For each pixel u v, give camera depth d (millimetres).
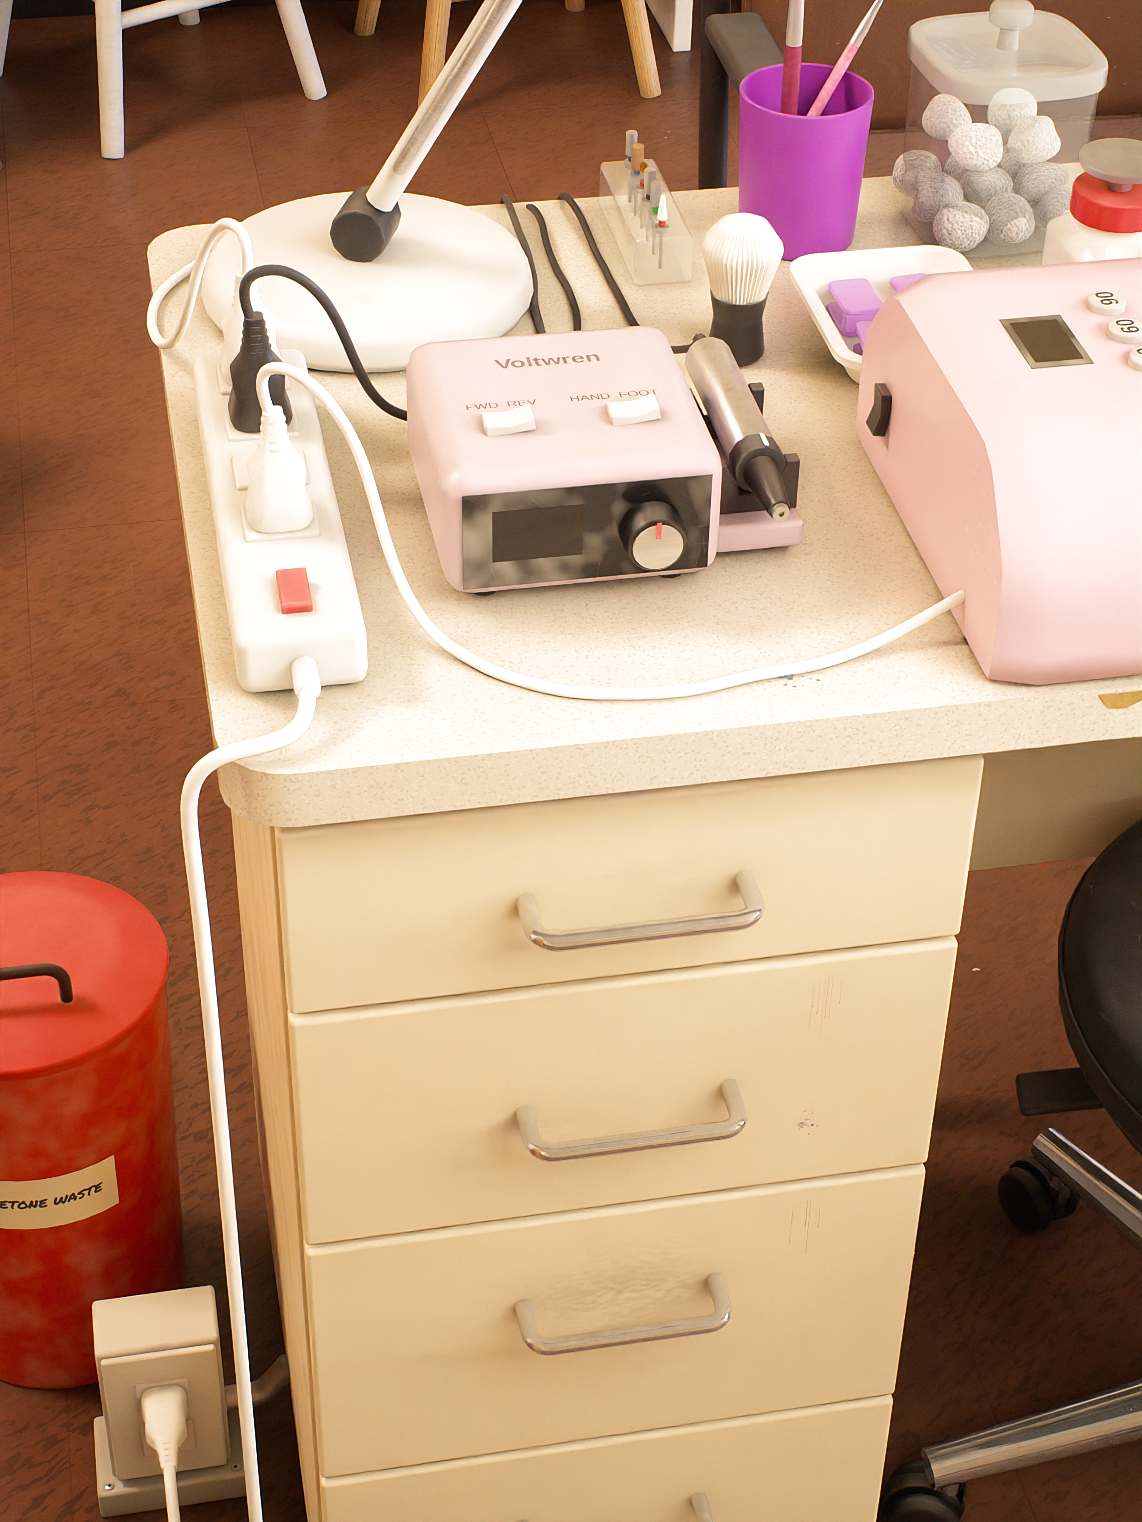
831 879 1184
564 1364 1359
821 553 1194
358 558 1184
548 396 1163
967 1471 1617
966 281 1182
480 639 1135
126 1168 1656
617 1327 1349
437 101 1290
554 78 3477
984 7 1928
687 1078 1246
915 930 1215
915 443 1180
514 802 1090
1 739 2317
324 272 1345
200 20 3610
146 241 3083
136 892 2156
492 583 1141
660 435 1138
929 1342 1798
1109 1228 1883
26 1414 1737
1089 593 1084
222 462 1186
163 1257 1744
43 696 2368
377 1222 1265
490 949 1170
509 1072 1220
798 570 1182
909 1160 1313
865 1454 1457
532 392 1166
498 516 1120
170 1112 1699
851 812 1162
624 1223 1300
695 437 1138
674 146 3316
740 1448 1432
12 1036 1565
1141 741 1598
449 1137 1239
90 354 2867
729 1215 1312
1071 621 1091
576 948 1135
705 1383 1391
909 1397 1760
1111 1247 1869
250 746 1056
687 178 3244
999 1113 1972
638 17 3375
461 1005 1189
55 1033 1570
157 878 2171
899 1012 1246
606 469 1121
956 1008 2063
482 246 1378
